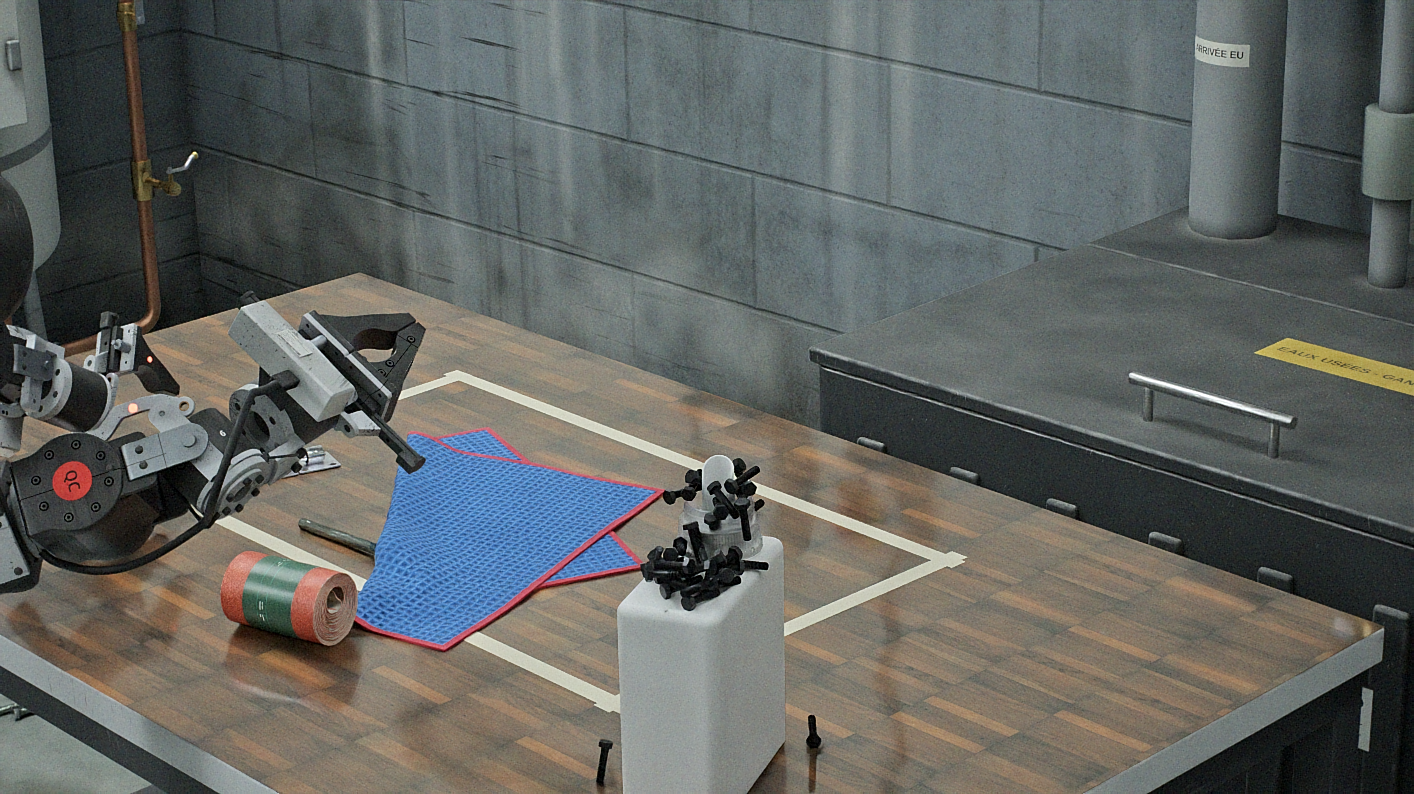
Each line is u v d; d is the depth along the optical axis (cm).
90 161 479.3
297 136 470.7
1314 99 328.8
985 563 240.1
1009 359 284.3
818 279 393.8
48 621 232.8
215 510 186.3
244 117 480.0
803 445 266.2
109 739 223.6
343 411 192.9
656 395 279.4
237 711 216.9
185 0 483.1
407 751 210.3
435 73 440.9
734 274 405.5
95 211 482.4
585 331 431.9
